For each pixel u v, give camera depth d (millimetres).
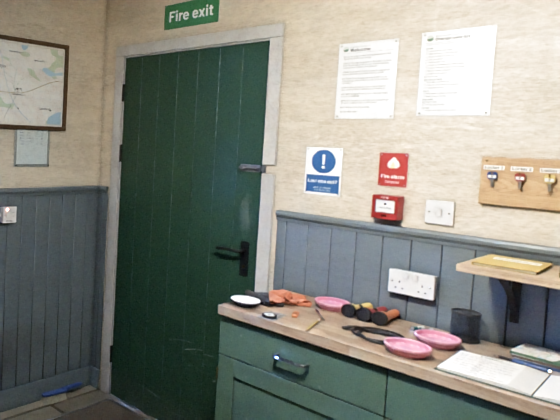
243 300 2225
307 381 1931
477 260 1726
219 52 2743
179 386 2943
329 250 2316
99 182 3427
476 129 1924
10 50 2976
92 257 3432
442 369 1614
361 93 2217
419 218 2061
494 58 1883
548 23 1774
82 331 3425
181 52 2928
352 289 2248
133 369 3205
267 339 2050
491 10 1890
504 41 1862
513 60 1844
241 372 2136
